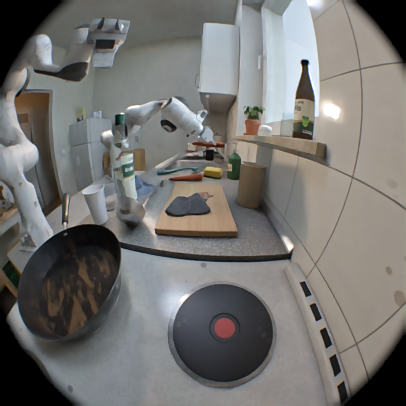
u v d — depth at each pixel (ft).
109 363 0.210
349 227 0.378
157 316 0.481
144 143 6.601
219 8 2.328
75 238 0.658
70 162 4.776
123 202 0.879
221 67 2.765
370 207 0.270
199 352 0.343
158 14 2.405
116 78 4.975
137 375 0.213
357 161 0.335
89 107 5.255
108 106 5.623
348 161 0.389
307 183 0.730
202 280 0.702
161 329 0.428
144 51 4.467
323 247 0.535
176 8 2.247
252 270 0.770
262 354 0.317
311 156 0.678
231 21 3.039
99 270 0.579
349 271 0.327
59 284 0.376
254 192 1.363
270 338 0.375
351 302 0.256
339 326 0.259
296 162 0.855
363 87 0.198
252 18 1.808
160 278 0.681
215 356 0.329
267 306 0.534
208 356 0.329
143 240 0.897
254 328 0.431
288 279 0.667
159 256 0.831
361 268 0.266
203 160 3.928
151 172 2.506
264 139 1.317
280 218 1.077
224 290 0.624
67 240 0.608
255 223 1.187
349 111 0.325
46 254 0.423
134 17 2.176
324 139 0.543
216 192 1.637
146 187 1.732
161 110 1.500
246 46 2.285
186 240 0.951
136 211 0.922
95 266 0.593
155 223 1.096
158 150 6.762
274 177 1.234
